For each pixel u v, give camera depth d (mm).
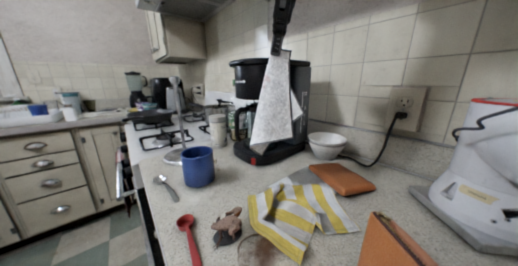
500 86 357
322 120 695
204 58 1410
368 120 563
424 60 437
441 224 317
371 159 561
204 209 363
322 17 624
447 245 277
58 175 1238
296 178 469
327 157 562
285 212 330
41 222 1231
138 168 602
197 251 268
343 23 569
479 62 372
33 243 1283
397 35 469
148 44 1900
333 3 586
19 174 1122
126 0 1714
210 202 383
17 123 1084
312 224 311
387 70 500
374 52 517
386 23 483
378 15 494
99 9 1609
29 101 1455
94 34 1621
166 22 1193
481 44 366
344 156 591
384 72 507
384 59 501
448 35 399
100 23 1631
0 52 1311
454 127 418
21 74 1401
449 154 420
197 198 396
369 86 543
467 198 296
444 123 430
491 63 361
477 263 250
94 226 1427
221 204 377
